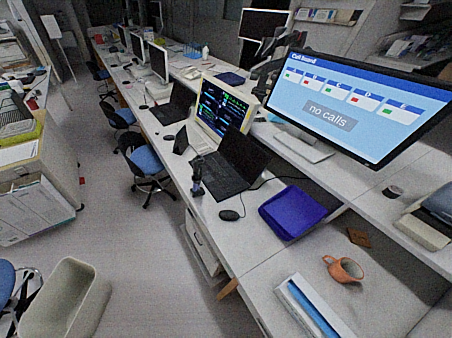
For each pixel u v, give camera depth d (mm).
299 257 834
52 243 1708
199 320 1255
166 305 1325
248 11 1527
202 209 1040
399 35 2390
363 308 695
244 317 1252
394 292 724
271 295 741
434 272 763
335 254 834
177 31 5611
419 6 1968
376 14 1946
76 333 997
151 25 8592
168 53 2604
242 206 1038
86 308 1049
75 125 3206
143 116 1830
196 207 1052
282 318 689
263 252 858
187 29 5073
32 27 3817
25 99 2084
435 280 743
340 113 805
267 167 1239
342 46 2175
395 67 2263
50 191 1411
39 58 4177
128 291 1401
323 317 650
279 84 1028
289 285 701
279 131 1141
